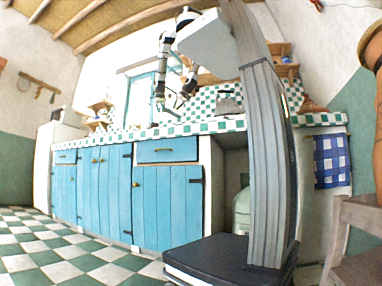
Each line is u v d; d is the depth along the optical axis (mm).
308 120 749
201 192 899
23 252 531
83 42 2322
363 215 175
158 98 1065
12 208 1221
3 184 1247
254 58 497
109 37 2356
